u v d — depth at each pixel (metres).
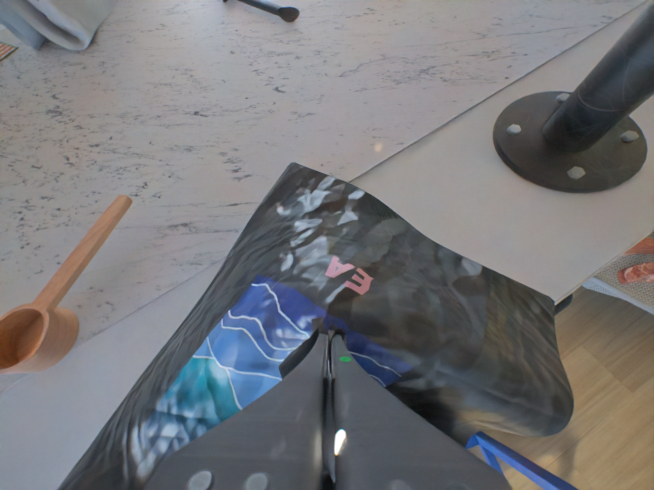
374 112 0.279
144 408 0.146
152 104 0.325
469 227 0.219
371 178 0.249
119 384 0.200
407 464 0.051
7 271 0.249
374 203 0.221
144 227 0.252
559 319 0.984
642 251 0.881
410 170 0.248
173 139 0.297
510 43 0.297
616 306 0.981
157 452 0.135
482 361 0.131
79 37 0.394
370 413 0.066
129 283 0.230
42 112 0.342
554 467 0.824
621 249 0.199
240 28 0.371
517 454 0.609
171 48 0.370
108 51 0.384
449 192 0.234
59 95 0.353
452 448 0.055
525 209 0.220
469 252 0.210
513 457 0.604
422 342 0.131
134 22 0.409
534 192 0.225
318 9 0.368
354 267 0.153
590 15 0.300
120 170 0.286
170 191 0.267
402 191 0.240
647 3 0.301
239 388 0.138
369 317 0.133
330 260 0.157
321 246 0.169
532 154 0.231
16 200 0.285
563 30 0.296
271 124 0.289
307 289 0.143
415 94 0.283
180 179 0.272
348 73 0.308
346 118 0.280
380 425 0.062
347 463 0.052
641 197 0.213
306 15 0.366
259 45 0.350
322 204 0.218
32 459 0.186
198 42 0.369
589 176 0.217
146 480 0.132
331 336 0.124
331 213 0.207
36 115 0.341
